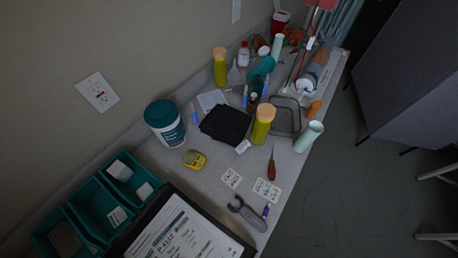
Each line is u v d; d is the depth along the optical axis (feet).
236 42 3.015
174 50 1.943
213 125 2.235
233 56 3.104
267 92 2.744
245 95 2.328
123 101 1.698
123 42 1.402
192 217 1.659
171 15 1.666
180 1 1.665
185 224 1.620
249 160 2.059
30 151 1.165
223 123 2.243
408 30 3.791
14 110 0.982
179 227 1.602
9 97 0.932
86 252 1.440
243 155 2.096
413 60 3.544
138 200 1.738
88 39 1.167
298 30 3.663
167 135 1.829
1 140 0.983
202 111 2.482
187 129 2.295
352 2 5.496
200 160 1.984
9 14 0.773
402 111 3.643
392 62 4.205
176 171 1.955
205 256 1.471
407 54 3.740
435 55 3.021
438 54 2.960
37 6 0.853
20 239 1.298
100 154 1.703
